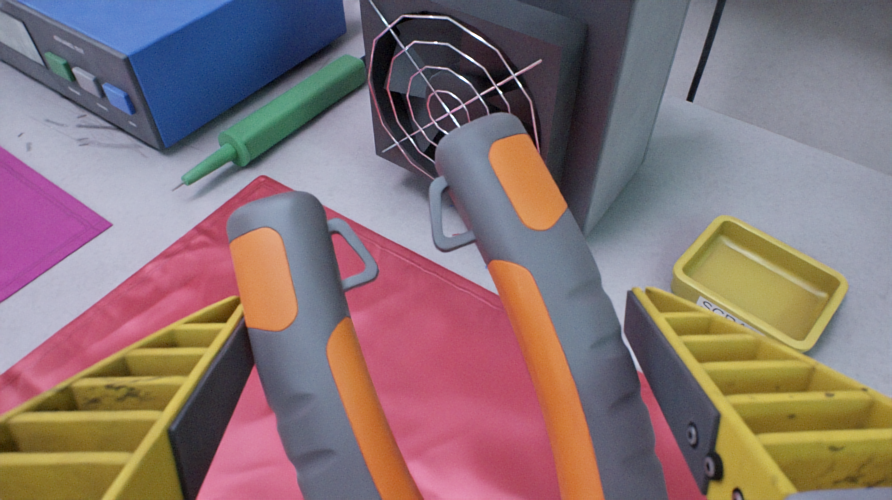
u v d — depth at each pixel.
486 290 0.383
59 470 0.082
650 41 0.329
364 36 0.355
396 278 0.389
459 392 0.338
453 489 0.304
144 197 0.435
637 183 0.450
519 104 0.332
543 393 0.119
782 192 0.446
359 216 0.425
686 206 0.435
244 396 0.335
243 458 0.313
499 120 0.124
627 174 0.424
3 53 0.519
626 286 0.388
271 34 0.492
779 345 0.110
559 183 0.372
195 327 0.120
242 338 0.122
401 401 0.334
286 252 0.118
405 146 0.399
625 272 0.396
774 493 0.077
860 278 0.394
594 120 0.332
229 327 0.119
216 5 0.441
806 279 0.385
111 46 0.406
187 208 0.429
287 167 0.457
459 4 0.311
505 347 0.357
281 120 0.461
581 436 0.114
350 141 0.477
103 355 0.351
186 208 0.429
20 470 0.082
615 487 0.112
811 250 0.410
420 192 0.441
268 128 0.454
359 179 0.449
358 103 0.509
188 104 0.455
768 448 0.085
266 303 0.117
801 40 0.519
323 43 0.545
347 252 0.403
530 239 0.119
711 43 0.497
